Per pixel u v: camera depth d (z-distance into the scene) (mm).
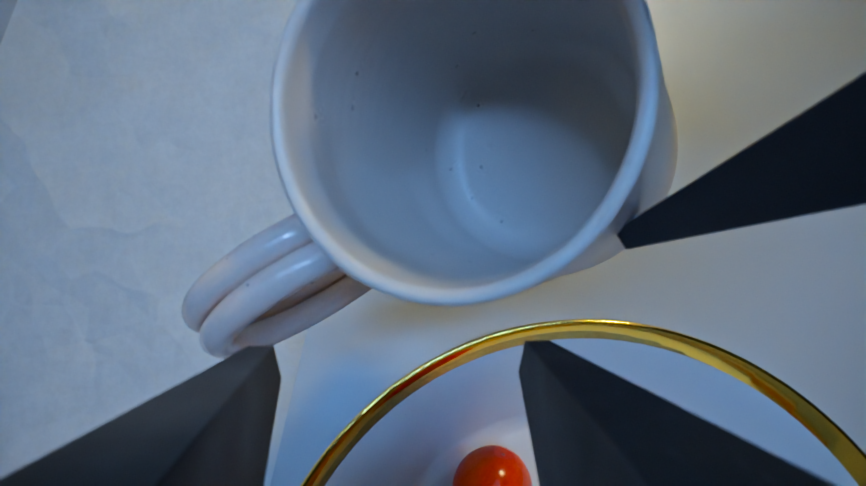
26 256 317
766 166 98
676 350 261
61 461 67
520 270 116
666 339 258
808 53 350
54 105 337
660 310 315
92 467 65
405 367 307
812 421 252
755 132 339
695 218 115
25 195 325
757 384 257
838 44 352
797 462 263
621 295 317
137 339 308
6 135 333
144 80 341
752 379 256
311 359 307
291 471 295
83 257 318
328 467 246
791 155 94
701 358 260
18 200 324
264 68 344
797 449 261
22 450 296
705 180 109
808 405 250
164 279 316
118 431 75
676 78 346
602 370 101
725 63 348
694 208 114
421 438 273
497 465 257
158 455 68
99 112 336
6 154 330
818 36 353
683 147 336
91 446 71
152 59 344
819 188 92
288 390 303
